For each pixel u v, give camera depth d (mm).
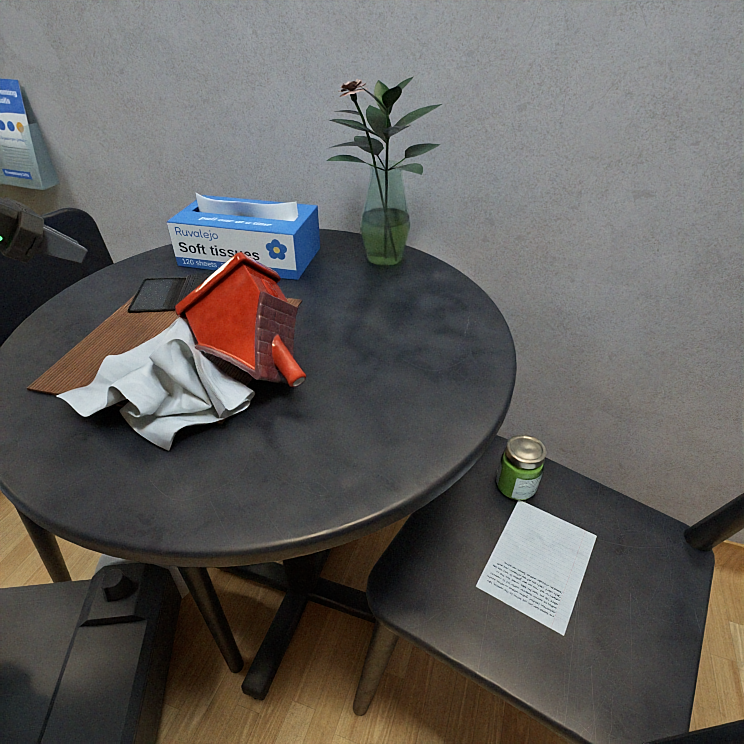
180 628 1114
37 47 987
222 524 466
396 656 1070
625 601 711
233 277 579
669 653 655
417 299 776
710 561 754
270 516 473
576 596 716
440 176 882
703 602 706
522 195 856
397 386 618
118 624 933
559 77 741
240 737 958
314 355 666
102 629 926
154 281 804
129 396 520
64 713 822
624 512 823
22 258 577
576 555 766
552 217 862
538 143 802
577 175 811
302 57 840
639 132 749
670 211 798
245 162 988
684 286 859
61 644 926
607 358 985
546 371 1048
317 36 814
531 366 1053
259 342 552
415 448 539
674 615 693
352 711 992
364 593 1123
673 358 941
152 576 998
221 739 956
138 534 458
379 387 616
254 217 823
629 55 700
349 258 883
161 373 565
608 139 768
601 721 596
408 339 694
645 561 758
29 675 886
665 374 966
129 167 1085
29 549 1262
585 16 691
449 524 806
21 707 848
